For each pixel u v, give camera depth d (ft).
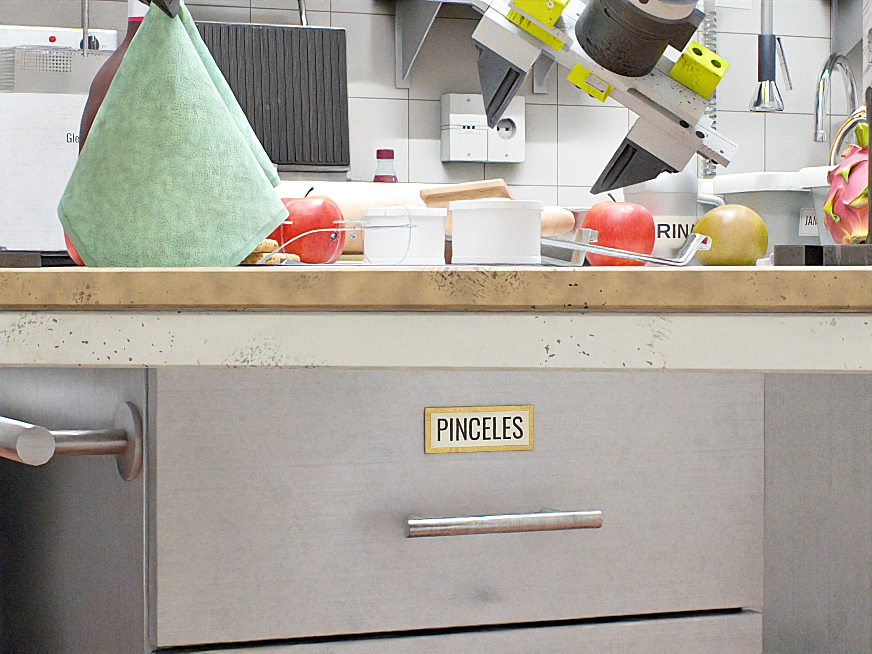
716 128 13.731
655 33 4.484
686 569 4.978
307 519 4.610
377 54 13.079
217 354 2.881
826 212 5.339
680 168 4.669
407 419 4.697
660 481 4.947
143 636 4.544
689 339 2.751
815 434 6.540
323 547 4.626
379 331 2.834
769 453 6.477
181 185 4.380
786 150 14.232
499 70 4.715
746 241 6.357
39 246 10.624
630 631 4.924
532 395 4.815
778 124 14.204
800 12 14.256
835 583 6.579
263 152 4.594
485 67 4.727
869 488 6.621
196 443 4.510
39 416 5.324
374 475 4.669
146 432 4.535
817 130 13.468
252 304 2.865
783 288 2.721
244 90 12.228
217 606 4.534
